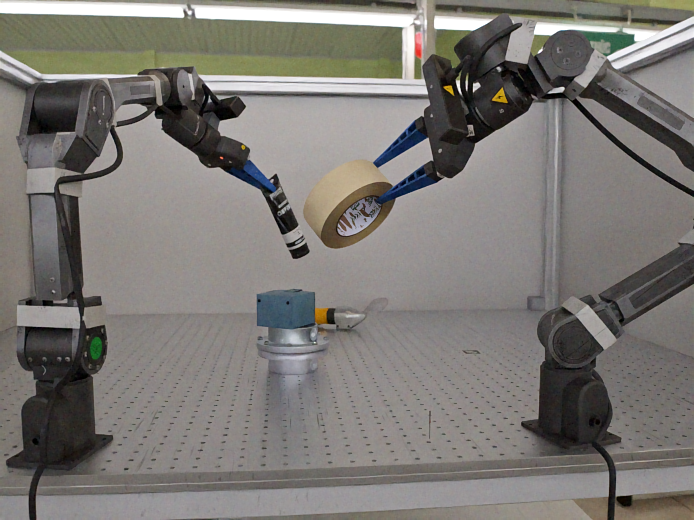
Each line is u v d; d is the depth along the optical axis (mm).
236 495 705
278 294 1105
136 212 1719
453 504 733
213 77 1676
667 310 1299
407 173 1790
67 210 708
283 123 1743
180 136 1063
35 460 696
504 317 1699
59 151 697
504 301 1847
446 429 825
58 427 694
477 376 1091
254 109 1733
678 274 763
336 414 888
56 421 692
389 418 870
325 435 804
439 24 3533
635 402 933
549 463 730
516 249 1839
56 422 692
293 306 1082
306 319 1119
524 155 1821
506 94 767
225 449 754
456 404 933
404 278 1810
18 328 719
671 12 3675
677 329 1264
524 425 830
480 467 721
